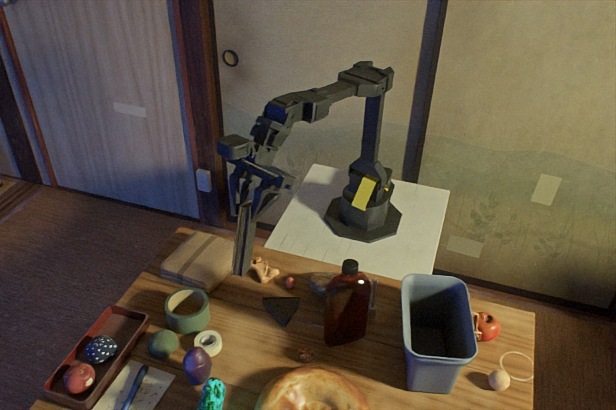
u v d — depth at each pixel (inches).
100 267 92.42
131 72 88.00
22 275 90.44
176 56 83.66
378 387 43.56
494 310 50.20
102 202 106.15
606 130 70.35
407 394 43.14
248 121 88.46
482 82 71.75
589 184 75.22
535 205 79.59
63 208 104.38
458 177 80.87
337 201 63.30
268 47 79.90
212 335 46.27
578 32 64.85
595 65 66.34
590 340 83.11
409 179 85.32
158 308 49.31
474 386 43.87
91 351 43.71
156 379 43.37
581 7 63.26
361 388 43.44
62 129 100.15
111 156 100.22
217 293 50.90
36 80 95.28
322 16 74.76
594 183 74.91
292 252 56.88
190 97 86.44
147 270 52.98
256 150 40.29
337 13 73.89
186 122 90.36
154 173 99.31
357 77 48.70
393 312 49.68
